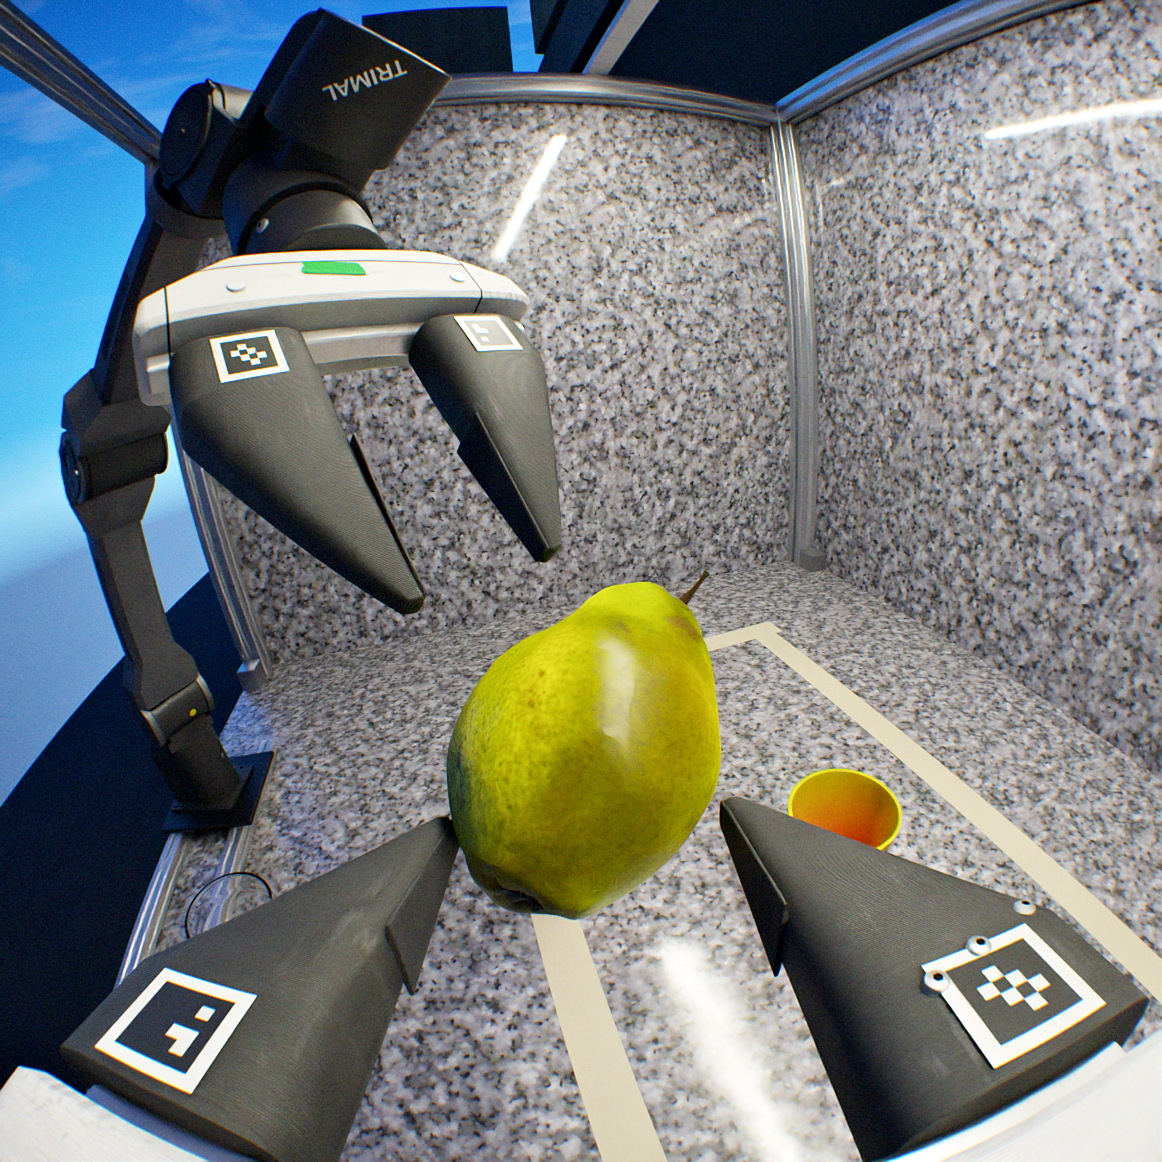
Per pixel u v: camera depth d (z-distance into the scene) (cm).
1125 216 25.1
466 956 34.8
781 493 97.3
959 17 26.1
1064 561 46.6
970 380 54.6
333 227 12.8
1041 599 50.9
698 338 81.4
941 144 42.6
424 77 11.8
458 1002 30.9
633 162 66.7
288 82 10.6
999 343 48.2
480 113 57.8
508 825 8.6
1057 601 48.4
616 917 37.6
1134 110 17.0
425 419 75.3
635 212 70.4
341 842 46.3
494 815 8.8
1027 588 52.9
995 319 47.4
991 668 60.0
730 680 67.4
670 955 33.8
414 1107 22.8
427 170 59.9
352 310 13.3
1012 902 5.1
